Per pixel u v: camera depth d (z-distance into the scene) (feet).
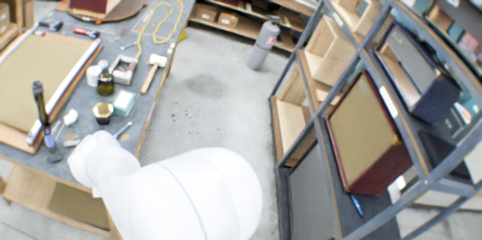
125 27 5.354
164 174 0.603
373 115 4.522
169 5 6.608
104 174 0.828
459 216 9.295
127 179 0.608
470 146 2.151
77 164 1.338
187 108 8.380
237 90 9.789
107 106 3.514
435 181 2.610
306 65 7.726
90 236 4.867
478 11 2.286
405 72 4.618
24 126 2.873
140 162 6.568
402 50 3.968
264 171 7.671
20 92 3.241
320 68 7.026
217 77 9.939
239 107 9.192
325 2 6.932
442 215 3.499
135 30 5.380
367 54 4.655
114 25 5.291
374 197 4.953
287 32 13.979
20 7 7.127
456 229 8.593
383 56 4.662
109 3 5.495
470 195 3.017
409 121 3.413
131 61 4.538
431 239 7.754
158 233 0.509
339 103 5.696
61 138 3.156
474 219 9.598
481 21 2.251
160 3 6.615
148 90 4.298
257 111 9.354
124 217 0.569
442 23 3.416
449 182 2.778
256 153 8.040
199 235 0.554
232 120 8.660
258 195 0.677
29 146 2.796
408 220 8.088
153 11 6.141
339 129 5.532
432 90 3.135
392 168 4.202
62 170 2.877
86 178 1.347
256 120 9.025
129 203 0.551
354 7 6.547
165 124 7.668
